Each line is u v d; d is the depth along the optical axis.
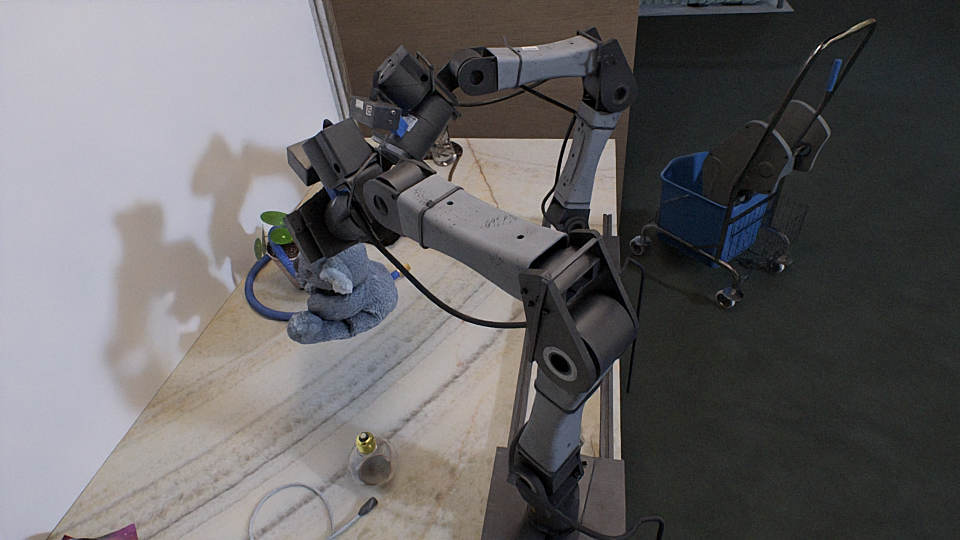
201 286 1.132
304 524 0.811
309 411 0.967
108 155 0.900
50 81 0.798
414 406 0.957
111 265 0.915
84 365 0.874
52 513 0.833
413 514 0.810
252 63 1.265
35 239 0.787
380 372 1.022
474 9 1.802
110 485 0.886
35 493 0.805
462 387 0.980
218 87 1.155
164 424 0.970
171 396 1.018
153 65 0.982
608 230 1.266
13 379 0.766
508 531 0.753
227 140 1.191
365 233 0.645
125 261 0.943
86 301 0.873
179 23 1.039
